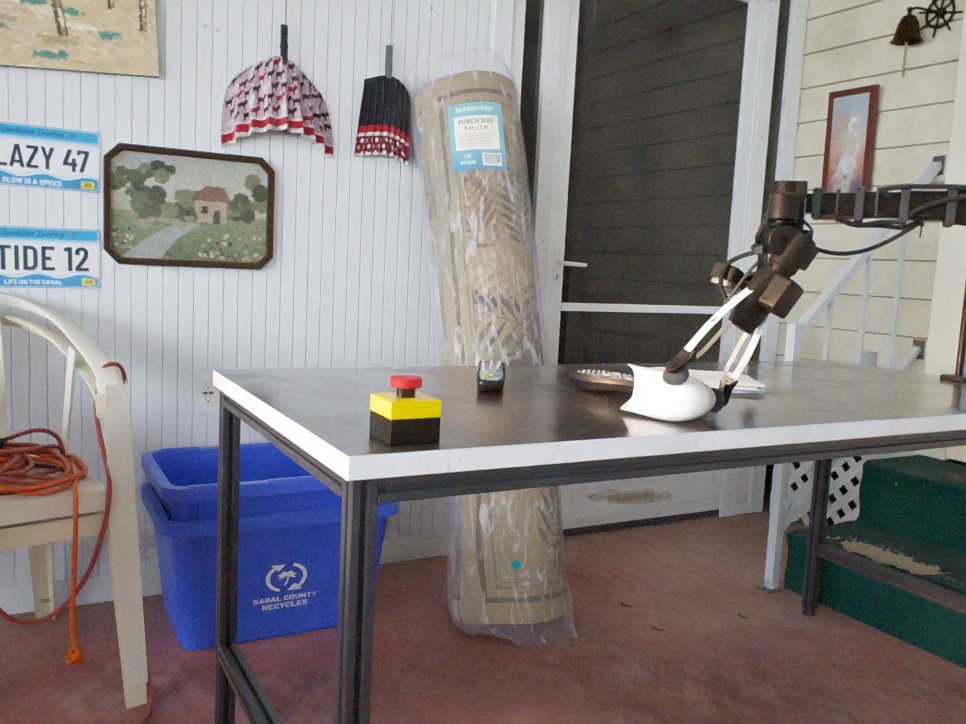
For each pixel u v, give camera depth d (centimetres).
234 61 231.4
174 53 223.9
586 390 156.4
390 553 271.8
